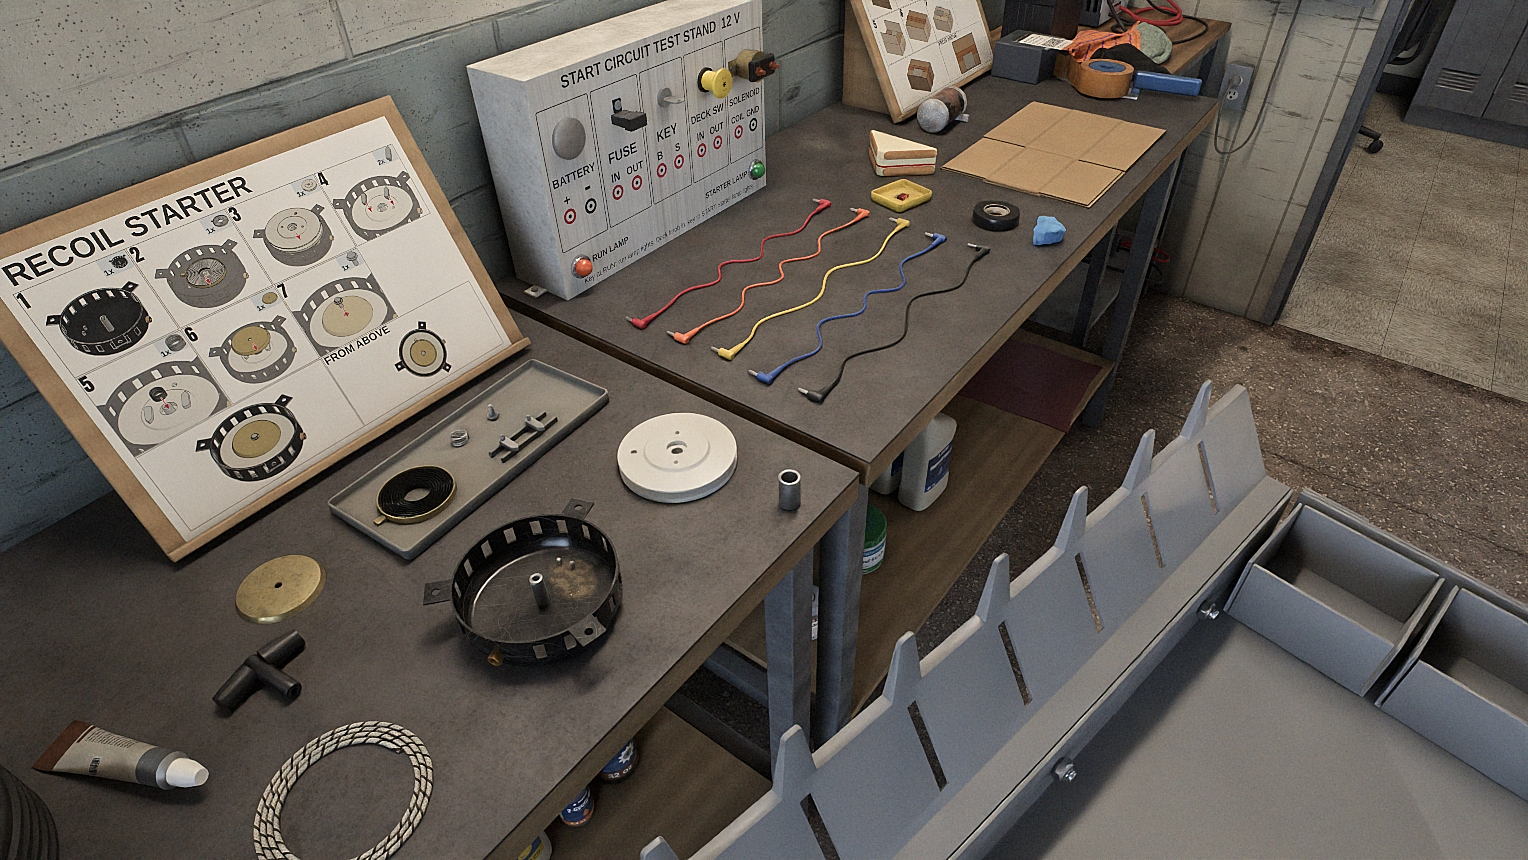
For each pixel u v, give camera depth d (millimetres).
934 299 1157
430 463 917
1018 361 2150
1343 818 515
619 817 1280
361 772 651
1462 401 2355
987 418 1982
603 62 1061
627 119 1086
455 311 1017
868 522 1613
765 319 1123
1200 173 2548
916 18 1690
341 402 924
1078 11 2028
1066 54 1811
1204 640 619
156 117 801
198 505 827
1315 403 2361
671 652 731
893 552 1674
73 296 758
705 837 1254
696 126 1247
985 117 1673
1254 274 2611
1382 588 622
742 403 992
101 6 731
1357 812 517
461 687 708
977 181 1444
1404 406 2343
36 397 809
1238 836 509
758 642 1519
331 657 733
